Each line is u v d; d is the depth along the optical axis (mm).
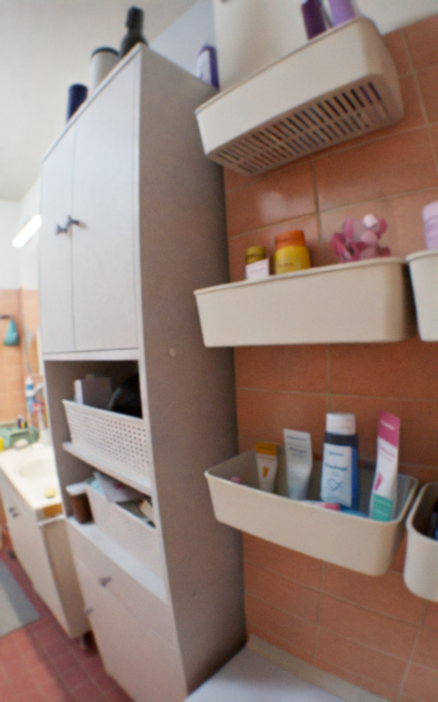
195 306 642
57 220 800
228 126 448
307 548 425
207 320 513
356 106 366
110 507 808
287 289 410
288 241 503
